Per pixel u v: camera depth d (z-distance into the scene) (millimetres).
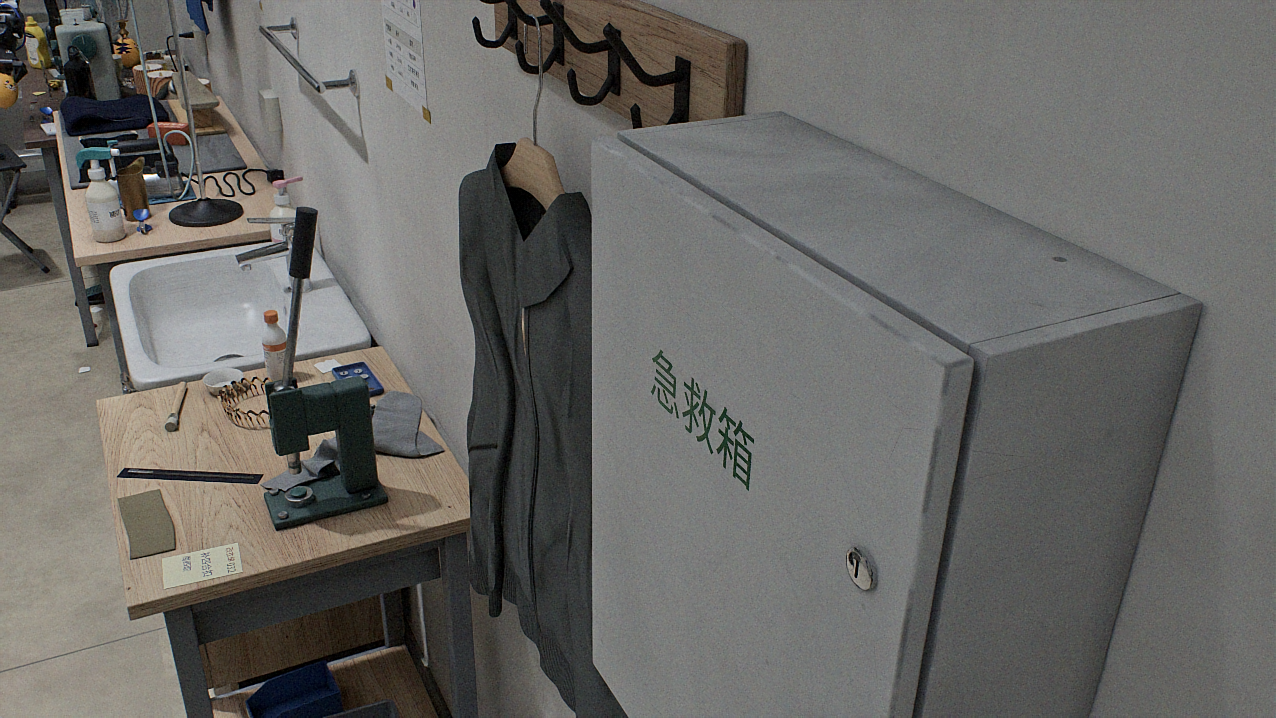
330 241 2529
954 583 528
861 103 724
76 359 3861
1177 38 510
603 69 1016
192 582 1506
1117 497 559
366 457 1656
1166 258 538
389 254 2024
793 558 610
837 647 587
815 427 564
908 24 670
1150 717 604
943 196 647
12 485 3186
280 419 1566
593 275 786
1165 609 581
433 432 1859
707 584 716
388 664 2325
